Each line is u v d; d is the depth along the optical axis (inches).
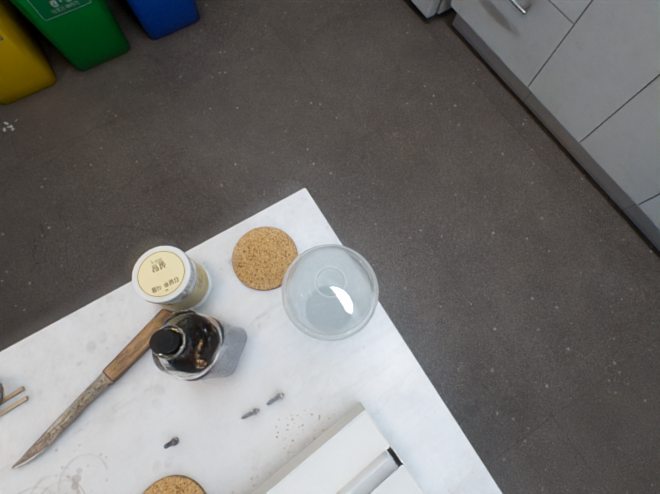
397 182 55.44
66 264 51.49
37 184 55.27
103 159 56.59
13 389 19.41
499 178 55.66
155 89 60.59
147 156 56.75
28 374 19.64
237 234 22.07
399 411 19.11
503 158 56.71
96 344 20.12
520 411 45.79
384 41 63.72
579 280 50.87
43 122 58.61
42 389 19.42
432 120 58.80
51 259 51.71
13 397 19.29
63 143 57.44
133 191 54.94
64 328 20.38
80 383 19.51
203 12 65.69
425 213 53.90
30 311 49.50
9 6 56.56
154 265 17.74
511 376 47.04
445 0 61.51
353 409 18.67
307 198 22.80
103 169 56.06
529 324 49.04
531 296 50.19
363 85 60.87
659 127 41.98
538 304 49.85
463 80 61.20
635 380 46.91
